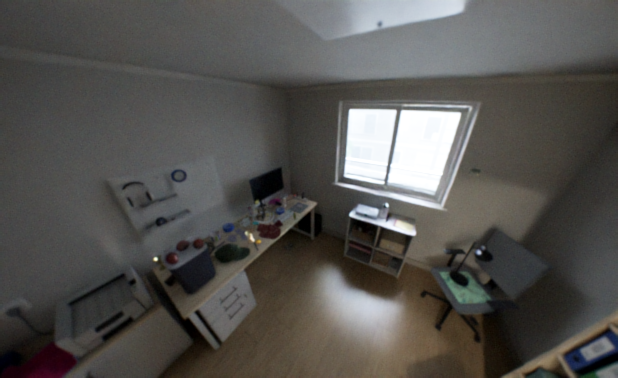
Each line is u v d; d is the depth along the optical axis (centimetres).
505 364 114.6
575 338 65.5
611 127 91.0
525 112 111.5
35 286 76.2
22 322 73.8
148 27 54.3
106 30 53.6
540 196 122.7
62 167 78.2
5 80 59.3
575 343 65.4
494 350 123.4
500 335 132.8
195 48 75.5
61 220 81.1
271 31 63.2
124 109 94.8
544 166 115.5
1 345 68.8
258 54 88.3
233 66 108.4
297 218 198.5
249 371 116.6
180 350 118.1
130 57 79.8
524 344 112.6
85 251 91.4
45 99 69.2
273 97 204.7
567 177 110.2
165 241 132.3
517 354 114.4
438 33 60.2
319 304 168.1
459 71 106.8
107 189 95.7
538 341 103.5
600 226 87.0
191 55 84.0
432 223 181.5
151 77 102.2
